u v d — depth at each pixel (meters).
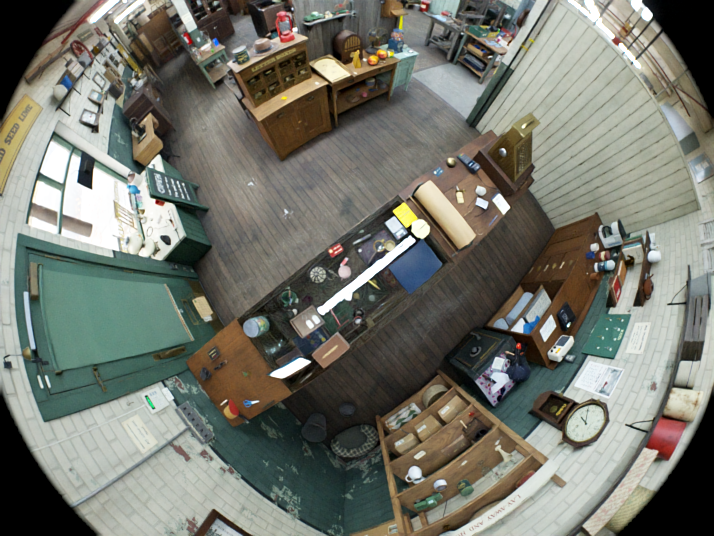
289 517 0.747
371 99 2.692
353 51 1.763
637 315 0.688
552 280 1.661
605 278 1.315
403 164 2.515
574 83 0.949
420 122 2.638
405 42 3.044
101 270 0.859
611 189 1.250
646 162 0.636
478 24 2.101
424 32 3.185
